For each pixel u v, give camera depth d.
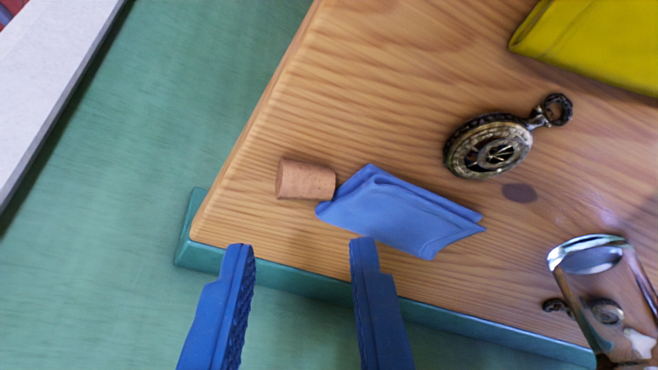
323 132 0.234
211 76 0.513
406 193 0.259
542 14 0.172
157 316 0.329
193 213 0.381
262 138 0.238
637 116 0.224
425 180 0.266
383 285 0.153
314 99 0.216
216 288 0.157
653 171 0.257
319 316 0.399
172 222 0.379
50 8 0.428
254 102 0.525
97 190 0.362
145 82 0.456
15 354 0.276
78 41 0.420
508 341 0.486
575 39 0.177
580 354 0.513
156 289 0.340
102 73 0.435
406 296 0.397
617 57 0.182
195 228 0.314
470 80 0.207
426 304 0.416
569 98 0.215
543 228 0.306
